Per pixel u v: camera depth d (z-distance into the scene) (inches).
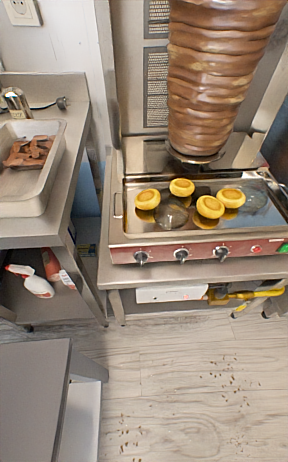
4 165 19.64
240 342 40.07
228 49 15.04
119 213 22.96
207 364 37.88
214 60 15.61
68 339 16.18
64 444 25.56
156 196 21.65
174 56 17.54
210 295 29.21
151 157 27.36
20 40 26.43
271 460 31.12
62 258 19.55
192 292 24.88
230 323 42.26
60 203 17.07
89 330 41.82
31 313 36.54
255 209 22.81
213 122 19.18
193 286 23.77
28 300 38.04
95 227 48.98
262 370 37.32
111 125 28.15
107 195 31.60
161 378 36.66
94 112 33.16
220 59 15.50
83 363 20.92
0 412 13.69
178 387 35.86
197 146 21.64
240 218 22.00
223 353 38.94
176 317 43.18
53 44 26.75
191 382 36.27
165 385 36.04
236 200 21.66
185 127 20.30
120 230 21.42
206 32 14.65
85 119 27.26
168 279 22.70
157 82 25.19
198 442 31.96
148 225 21.58
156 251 21.35
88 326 42.31
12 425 13.31
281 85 23.35
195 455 31.22
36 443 12.80
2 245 15.71
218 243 20.86
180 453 31.32
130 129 30.13
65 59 27.89
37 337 41.17
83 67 28.61
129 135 30.83
